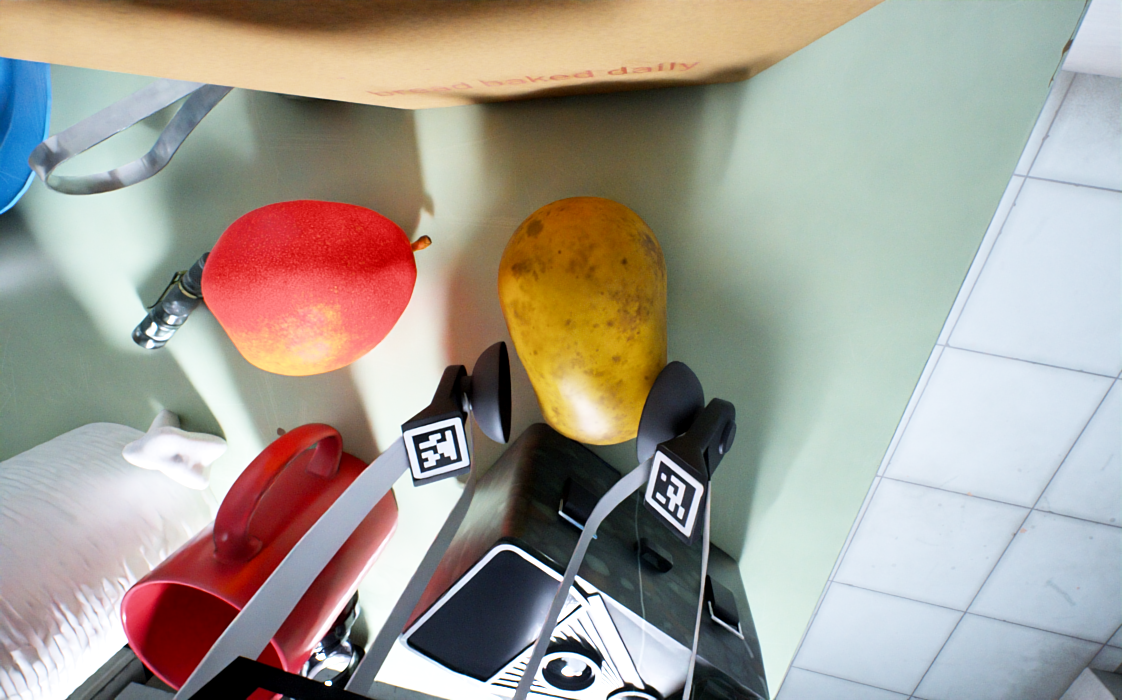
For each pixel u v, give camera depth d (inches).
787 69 7.13
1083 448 37.88
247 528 7.82
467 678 8.21
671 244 8.28
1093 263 33.21
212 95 7.74
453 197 8.56
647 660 7.72
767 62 5.43
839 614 47.33
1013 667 46.45
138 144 9.11
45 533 9.29
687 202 8.00
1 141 8.93
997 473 39.68
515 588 7.27
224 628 9.67
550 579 7.12
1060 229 32.78
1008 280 34.39
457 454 6.21
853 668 49.54
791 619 10.84
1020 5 6.47
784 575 10.43
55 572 9.13
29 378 11.73
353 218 7.41
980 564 42.96
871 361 8.49
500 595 7.36
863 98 7.11
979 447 39.12
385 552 12.03
